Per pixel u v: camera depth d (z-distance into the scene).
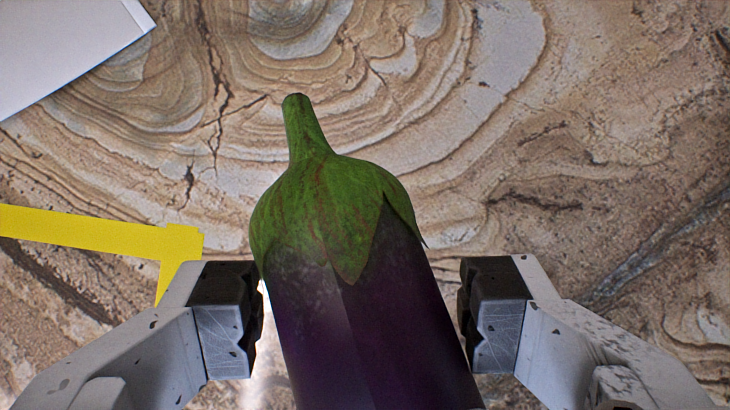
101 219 0.242
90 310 0.241
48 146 0.245
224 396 0.237
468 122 0.235
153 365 0.078
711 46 0.230
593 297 0.229
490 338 0.088
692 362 0.226
